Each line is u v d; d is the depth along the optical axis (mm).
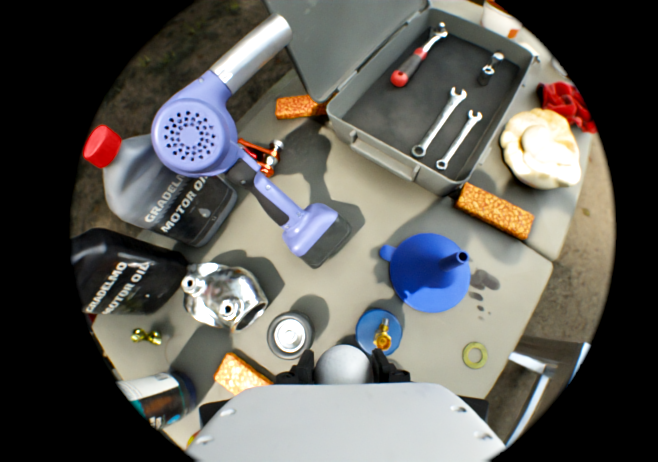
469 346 308
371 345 298
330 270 357
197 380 325
